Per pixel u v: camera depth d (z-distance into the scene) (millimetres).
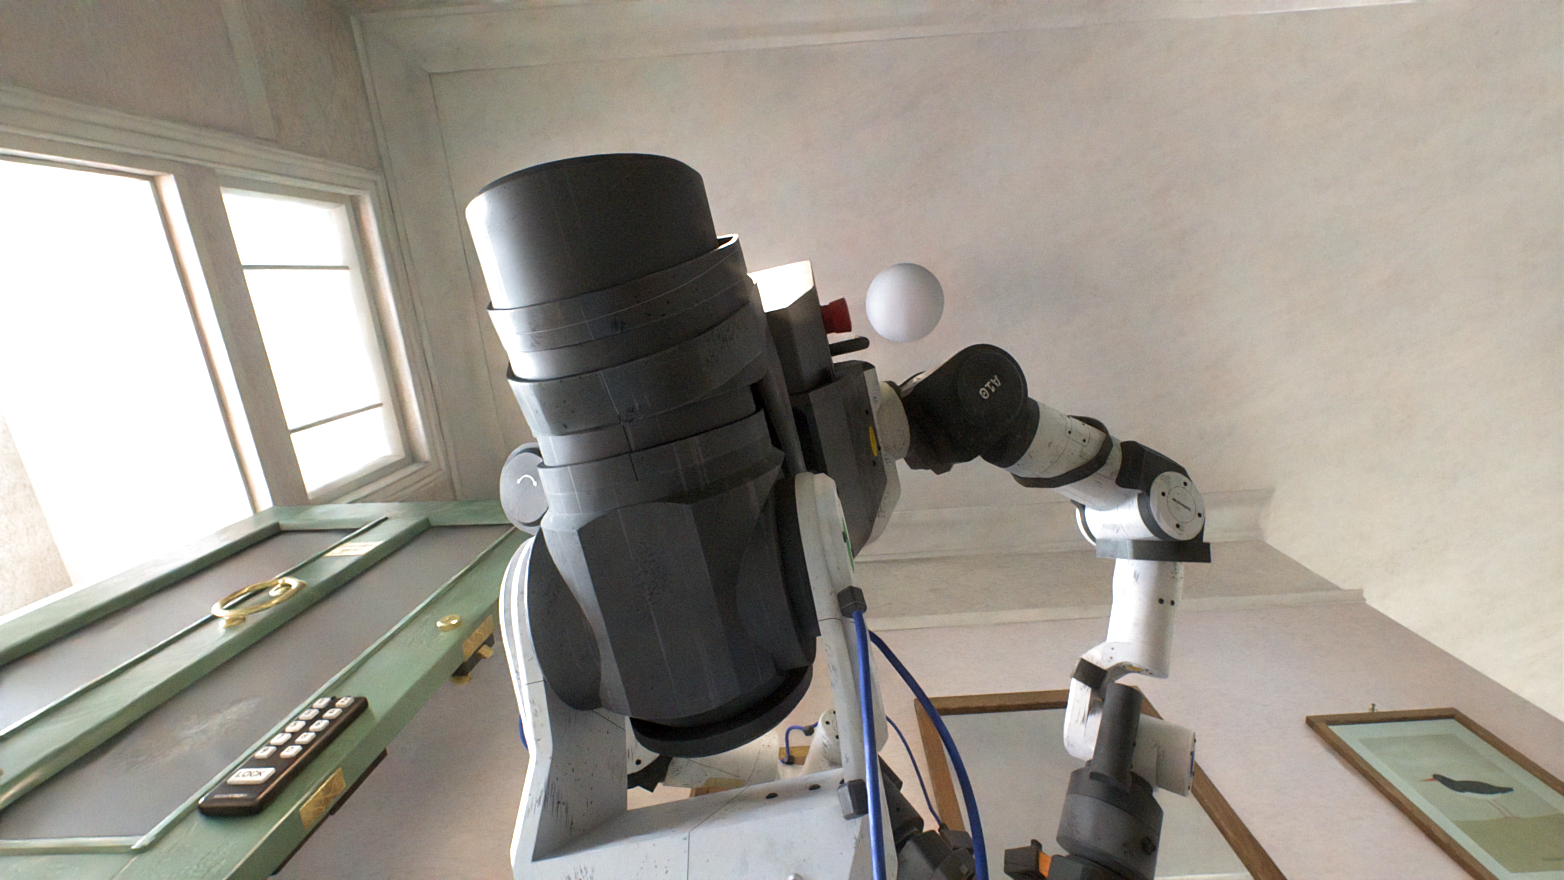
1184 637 1842
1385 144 2204
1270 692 1594
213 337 1485
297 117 1747
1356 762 1340
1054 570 2285
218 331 1482
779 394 362
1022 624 1962
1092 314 2348
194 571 1251
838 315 537
